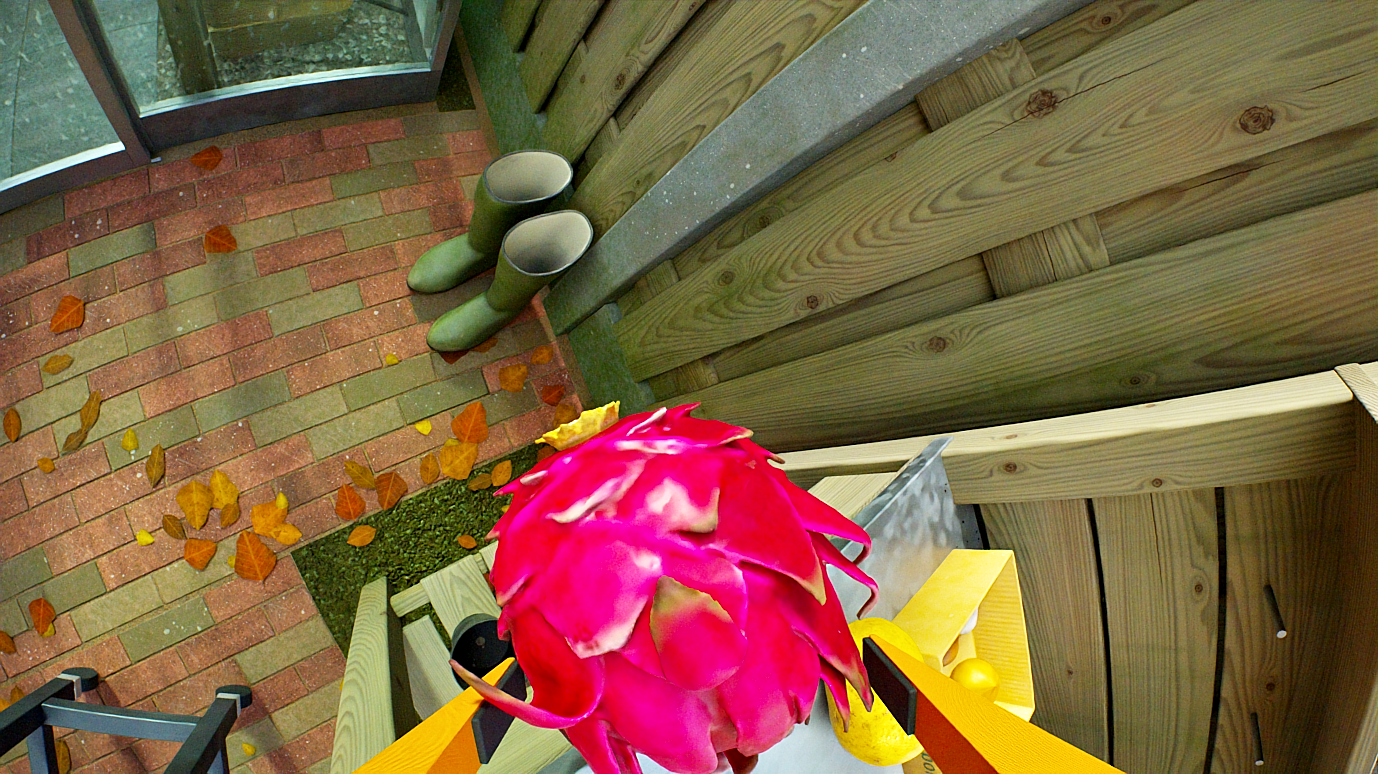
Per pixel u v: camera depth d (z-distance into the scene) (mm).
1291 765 238
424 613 876
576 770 198
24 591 387
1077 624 405
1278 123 215
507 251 839
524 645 106
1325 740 183
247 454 721
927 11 362
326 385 835
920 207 472
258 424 741
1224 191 282
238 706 562
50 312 482
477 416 1018
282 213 807
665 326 866
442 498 946
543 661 102
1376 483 146
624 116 797
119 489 550
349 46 909
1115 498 351
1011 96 364
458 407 1000
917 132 470
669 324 855
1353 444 177
